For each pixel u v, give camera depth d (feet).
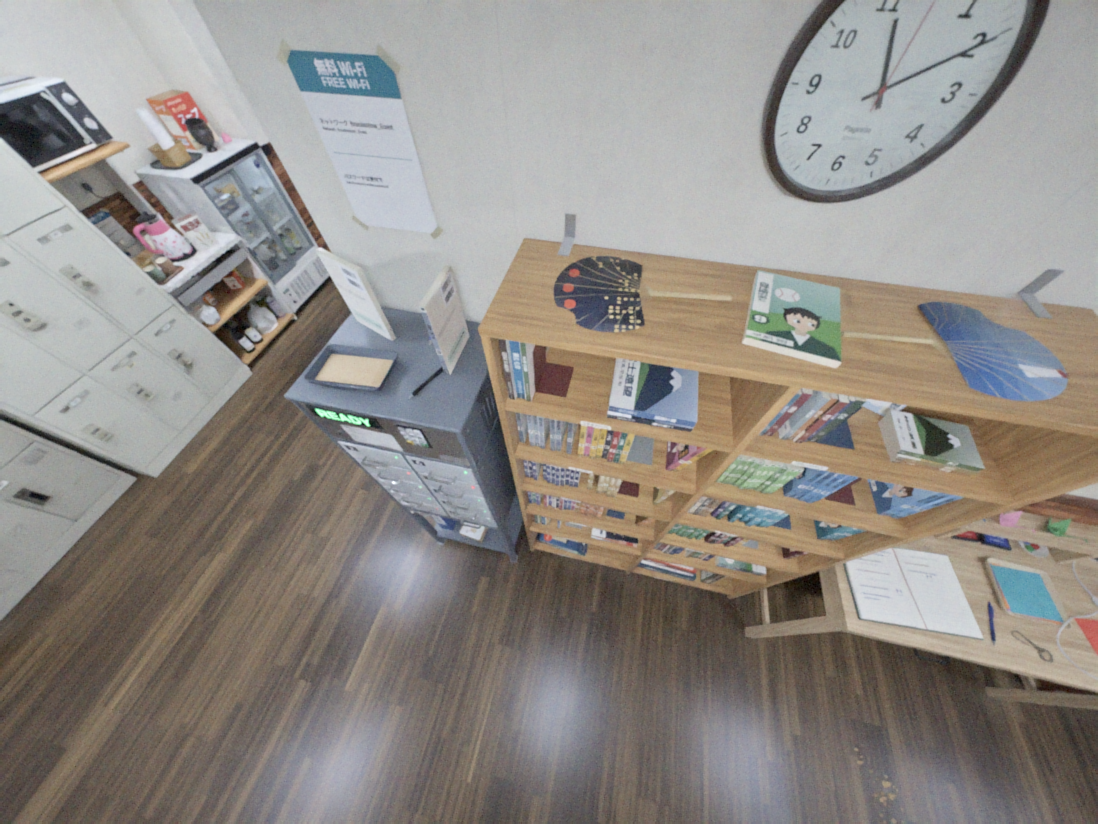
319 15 1.870
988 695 5.276
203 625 5.809
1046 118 1.601
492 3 1.694
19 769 4.862
